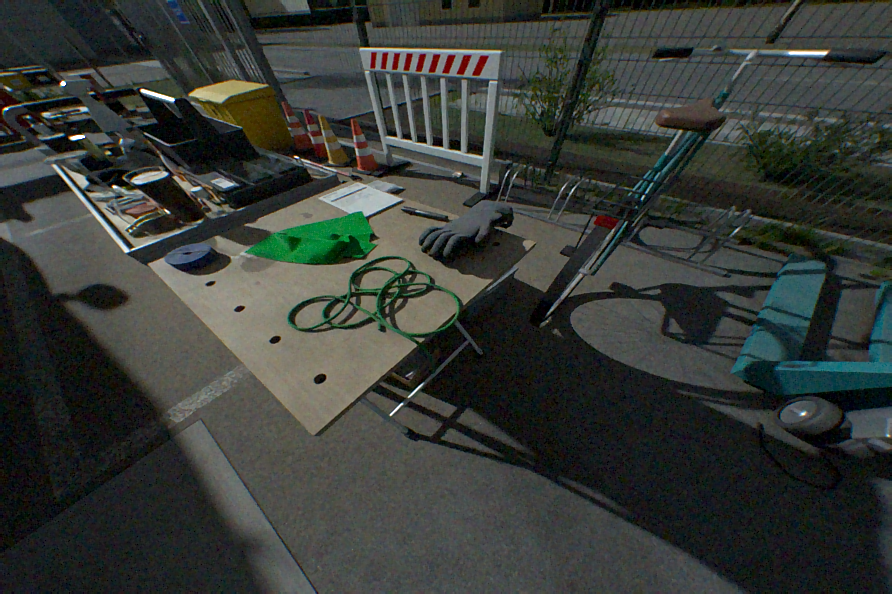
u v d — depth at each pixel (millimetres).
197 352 1326
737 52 965
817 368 878
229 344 442
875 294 1383
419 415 1074
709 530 808
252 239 649
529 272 1610
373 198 752
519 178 2470
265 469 969
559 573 762
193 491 934
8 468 1009
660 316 1349
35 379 1263
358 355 417
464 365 1214
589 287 1505
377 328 451
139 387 1211
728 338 1248
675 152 945
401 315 468
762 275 1509
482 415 1063
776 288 1339
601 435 996
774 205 2000
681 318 1335
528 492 890
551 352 1239
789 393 988
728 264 1581
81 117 5000
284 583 772
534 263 1663
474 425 1039
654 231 1831
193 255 574
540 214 2040
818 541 782
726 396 1071
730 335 1258
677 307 1383
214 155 906
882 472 884
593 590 737
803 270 1412
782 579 735
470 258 564
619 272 1576
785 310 1245
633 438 984
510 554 792
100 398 1184
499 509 864
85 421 1117
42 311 1569
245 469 972
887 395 829
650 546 790
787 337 1149
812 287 1331
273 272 562
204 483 948
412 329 446
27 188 2824
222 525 867
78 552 838
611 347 1243
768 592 721
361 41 2391
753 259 1601
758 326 1196
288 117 2836
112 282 1719
